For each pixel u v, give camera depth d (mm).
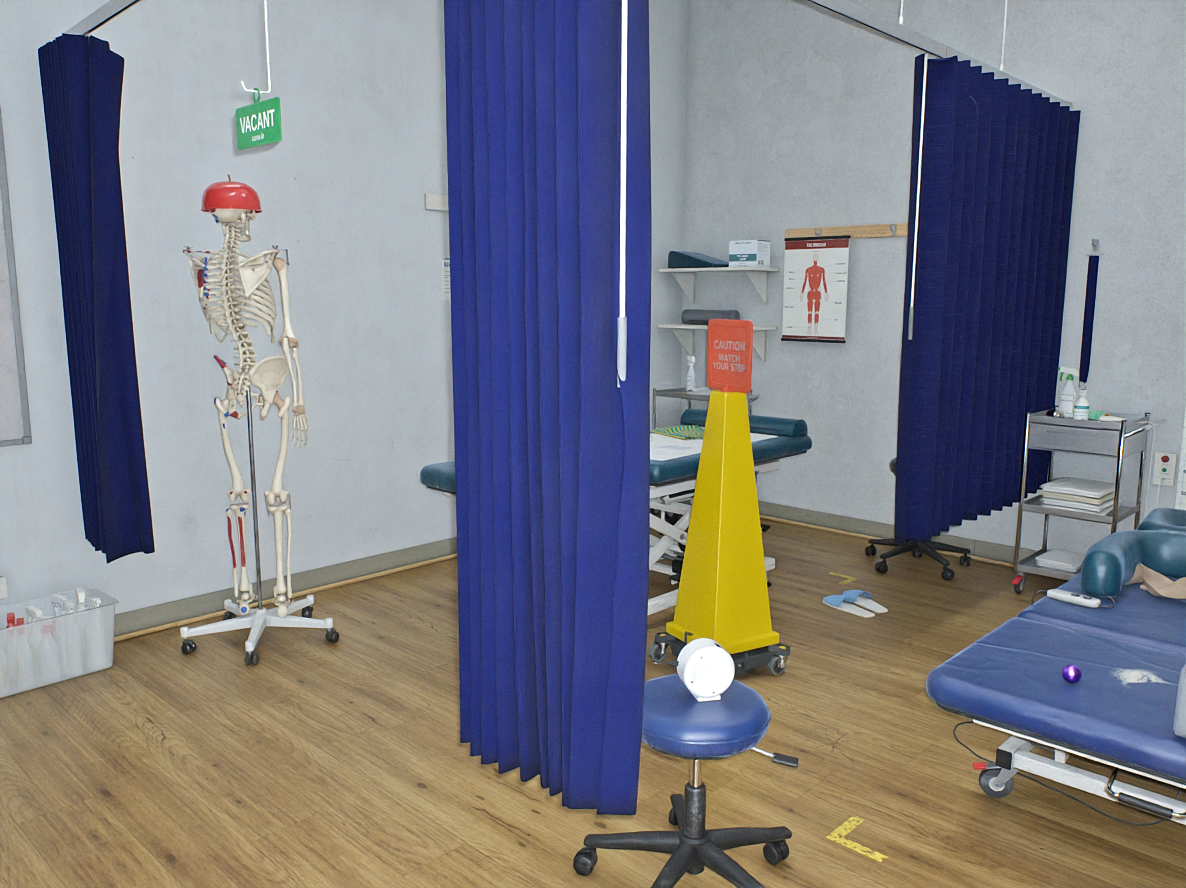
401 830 2430
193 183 3787
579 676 1676
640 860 2305
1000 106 3719
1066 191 4390
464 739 1979
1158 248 4231
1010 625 2595
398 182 4482
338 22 4166
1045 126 4065
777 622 3994
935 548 4820
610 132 1562
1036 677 2236
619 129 1554
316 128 4146
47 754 2824
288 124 4050
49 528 3545
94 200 3152
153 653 3622
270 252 3481
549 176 1600
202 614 4007
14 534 3461
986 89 3617
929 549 4719
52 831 2420
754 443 4250
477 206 1722
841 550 5132
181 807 2535
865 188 5172
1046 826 2460
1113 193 4332
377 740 2921
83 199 3179
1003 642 2466
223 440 3678
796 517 5710
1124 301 4350
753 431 4541
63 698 3216
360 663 3532
